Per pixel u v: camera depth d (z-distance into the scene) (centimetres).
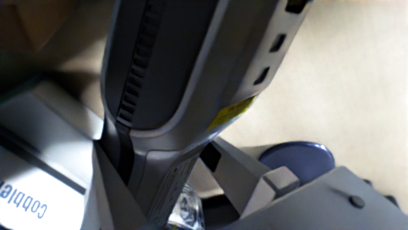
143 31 9.9
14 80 25.1
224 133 28.1
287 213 10.3
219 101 10.0
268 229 9.4
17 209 24.6
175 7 8.8
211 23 8.3
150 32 9.9
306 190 11.6
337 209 11.1
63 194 28.8
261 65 10.4
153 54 9.7
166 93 9.7
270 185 12.8
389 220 11.4
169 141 10.7
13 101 23.0
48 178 27.9
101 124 27.5
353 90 23.1
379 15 18.6
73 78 24.5
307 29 19.6
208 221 36.1
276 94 24.0
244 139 28.6
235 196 14.9
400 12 18.3
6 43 15.0
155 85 9.9
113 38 10.7
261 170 14.1
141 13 9.7
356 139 27.3
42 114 23.8
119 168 13.5
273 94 24.1
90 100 26.2
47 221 26.6
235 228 9.1
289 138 27.9
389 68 21.4
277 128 27.0
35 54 22.9
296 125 26.5
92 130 26.3
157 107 10.1
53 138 26.1
